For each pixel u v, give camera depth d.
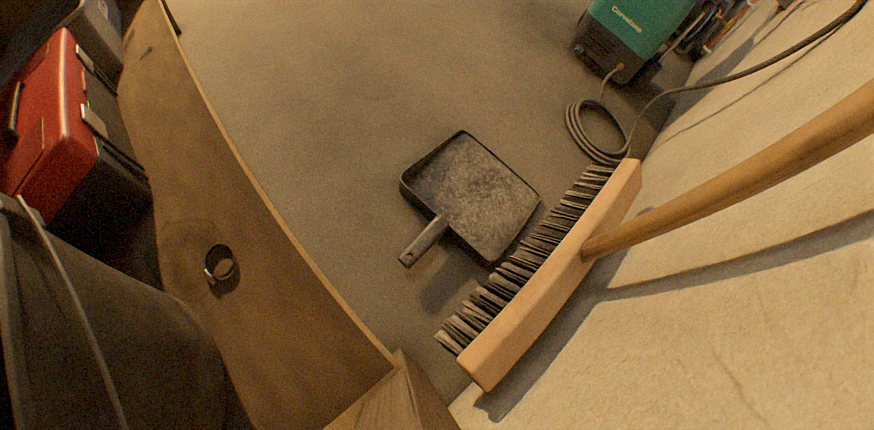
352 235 0.566
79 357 0.079
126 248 0.284
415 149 0.649
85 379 0.078
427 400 0.210
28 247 0.068
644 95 0.885
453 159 0.653
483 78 0.756
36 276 0.068
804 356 0.080
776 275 0.138
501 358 0.325
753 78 0.373
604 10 0.671
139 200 0.285
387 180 0.615
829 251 0.096
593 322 0.355
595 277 0.467
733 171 0.159
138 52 0.391
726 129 0.379
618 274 0.402
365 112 0.662
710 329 0.172
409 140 0.654
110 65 0.340
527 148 0.699
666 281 0.280
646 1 0.561
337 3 0.794
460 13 0.851
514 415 0.313
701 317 0.191
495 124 0.707
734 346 0.139
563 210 0.458
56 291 0.080
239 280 0.307
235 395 0.263
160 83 0.374
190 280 0.294
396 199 0.604
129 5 0.439
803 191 0.146
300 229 0.553
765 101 0.288
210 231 0.318
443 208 0.610
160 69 0.384
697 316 0.197
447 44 0.784
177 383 0.169
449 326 0.379
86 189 0.198
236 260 0.314
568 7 1.004
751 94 0.349
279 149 0.600
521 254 0.426
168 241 0.302
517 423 0.293
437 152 0.653
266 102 0.635
